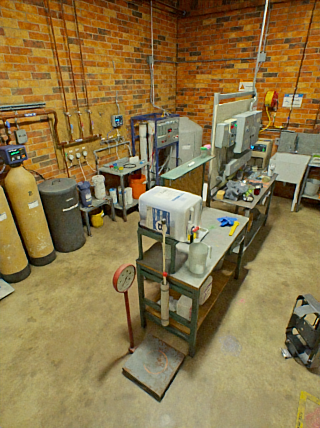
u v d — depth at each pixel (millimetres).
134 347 2081
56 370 1966
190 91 5017
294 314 2090
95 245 3483
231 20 4140
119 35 3619
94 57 3370
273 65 4067
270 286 2754
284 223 3962
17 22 2521
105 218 4171
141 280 2018
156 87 4633
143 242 3538
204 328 2294
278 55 3977
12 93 2652
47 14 2737
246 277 2885
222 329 2282
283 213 4259
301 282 2802
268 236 3637
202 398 1784
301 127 4198
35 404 1759
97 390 1836
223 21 4209
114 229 3857
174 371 1891
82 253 3322
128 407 1738
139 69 4141
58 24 2863
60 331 2277
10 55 2546
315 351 1831
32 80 2786
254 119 2902
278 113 4305
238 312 2449
